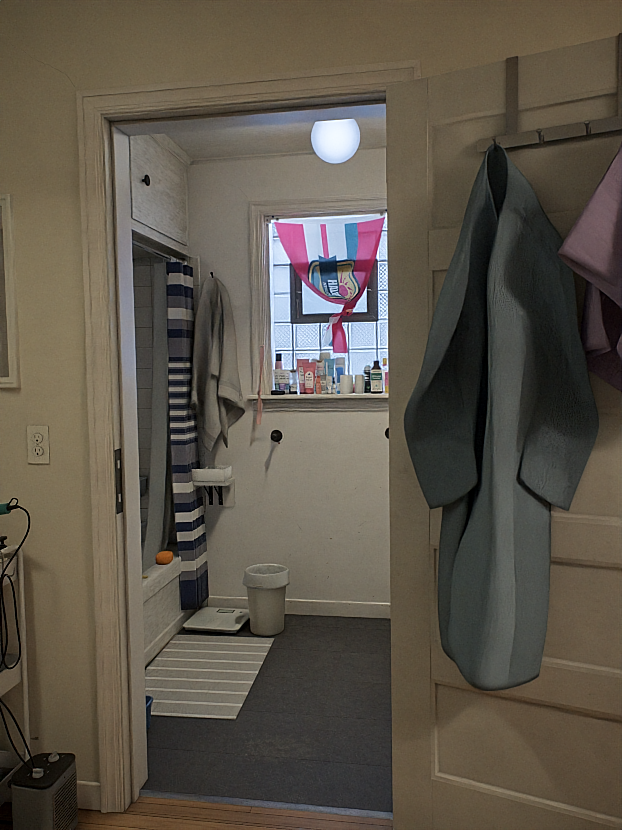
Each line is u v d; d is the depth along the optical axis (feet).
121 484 6.818
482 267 5.398
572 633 5.482
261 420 12.285
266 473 12.329
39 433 6.796
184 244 11.931
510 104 5.413
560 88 5.254
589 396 5.086
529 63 5.342
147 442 12.649
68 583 6.860
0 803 6.461
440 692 6.001
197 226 12.268
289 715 8.742
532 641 5.243
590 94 5.170
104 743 6.842
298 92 6.160
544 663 5.564
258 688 9.501
